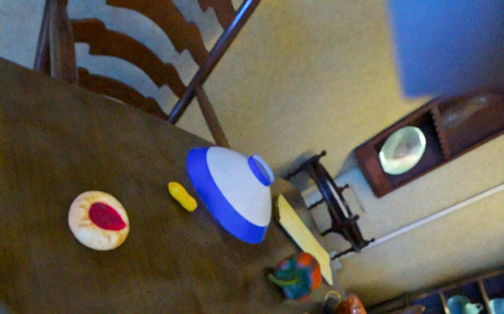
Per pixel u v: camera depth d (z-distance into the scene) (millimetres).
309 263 366
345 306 369
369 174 1527
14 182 173
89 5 465
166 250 267
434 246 1477
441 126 1187
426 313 1560
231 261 343
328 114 1083
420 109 1159
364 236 1772
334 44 727
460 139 1249
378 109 1120
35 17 450
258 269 387
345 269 1922
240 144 1156
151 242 256
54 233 187
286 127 1112
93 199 204
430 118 1264
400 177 1514
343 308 373
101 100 268
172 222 287
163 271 255
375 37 726
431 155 1366
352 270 1886
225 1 461
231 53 686
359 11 630
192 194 332
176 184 290
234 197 347
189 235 300
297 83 864
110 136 260
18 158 180
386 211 1631
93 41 436
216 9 471
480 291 1249
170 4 436
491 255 1277
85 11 474
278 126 1092
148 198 272
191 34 506
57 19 328
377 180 1541
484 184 1230
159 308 238
